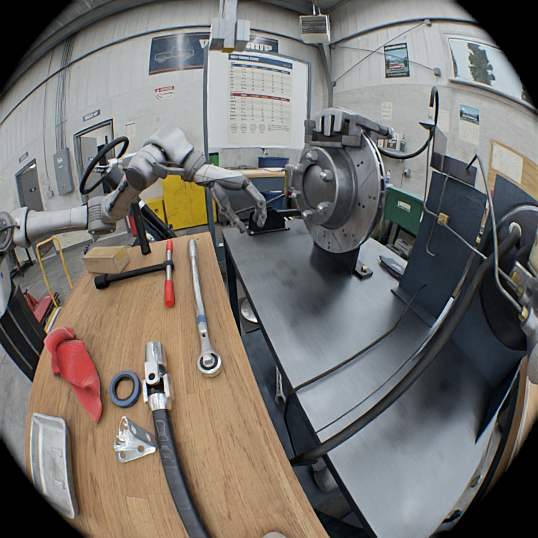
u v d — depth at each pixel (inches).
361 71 75.23
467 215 8.82
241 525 3.36
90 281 17.19
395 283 18.23
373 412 6.78
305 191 18.82
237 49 17.98
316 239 21.56
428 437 5.36
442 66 27.57
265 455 6.70
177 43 63.70
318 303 16.08
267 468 6.10
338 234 17.70
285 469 6.03
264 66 38.38
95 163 19.60
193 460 6.08
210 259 21.84
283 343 12.74
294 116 49.74
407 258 76.96
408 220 63.31
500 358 5.03
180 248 24.08
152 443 5.76
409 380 6.16
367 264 21.47
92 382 7.24
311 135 16.73
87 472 2.83
